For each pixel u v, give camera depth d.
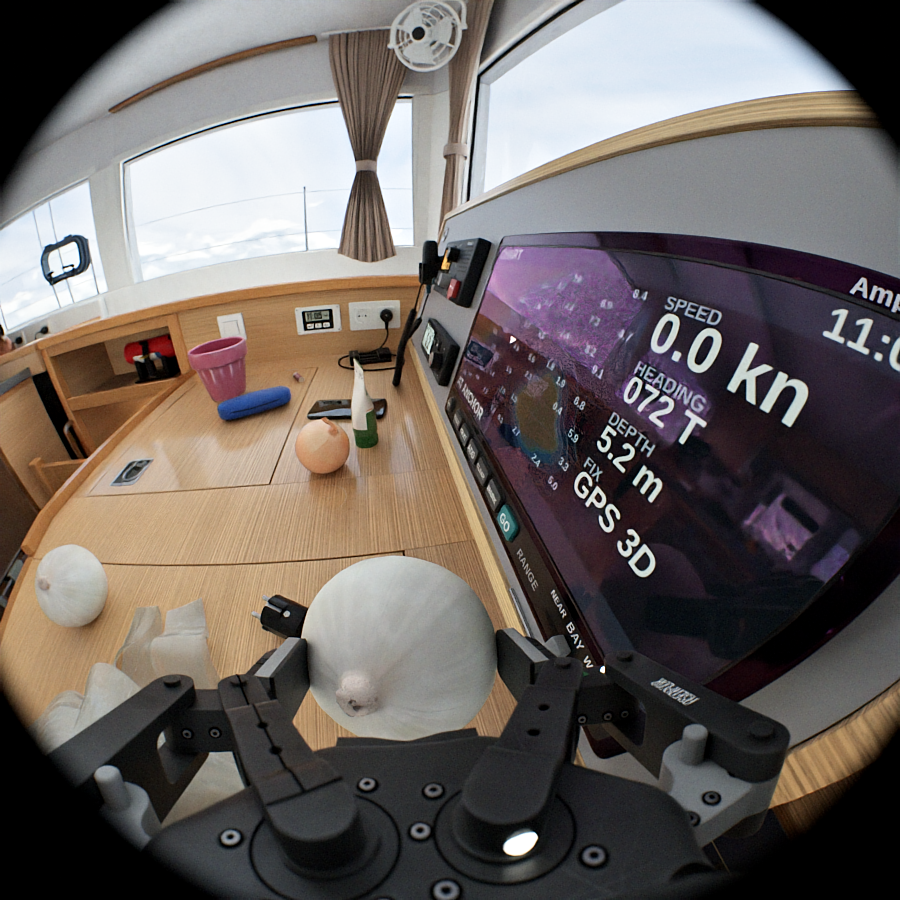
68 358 0.638
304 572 0.292
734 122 0.077
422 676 0.088
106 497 0.325
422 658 0.092
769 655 0.060
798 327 0.067
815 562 0.056
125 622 0.192
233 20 0.294
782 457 0.072
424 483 0.429
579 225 0.203
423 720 0.085
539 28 0.324
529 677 0.082
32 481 0.513
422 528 0.360
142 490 0.353
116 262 0.753
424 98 0.657
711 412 0.098
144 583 0.235
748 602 0.072
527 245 0.250
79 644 0.151
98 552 0.246
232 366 0.589
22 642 0.113
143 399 1.108
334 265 0.938
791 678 0.056
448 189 0.716
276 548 0.313
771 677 0.057
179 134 0.567
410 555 0.326
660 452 0.119
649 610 0.108
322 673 0.090
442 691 0.089
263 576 0.280
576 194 0.207
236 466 0.428
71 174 0.461
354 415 0.461
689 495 0.103
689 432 0.107
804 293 0.064
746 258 0.083
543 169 0.250
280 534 0.330
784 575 0.064
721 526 0.088
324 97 0.613
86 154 0.453
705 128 0.093
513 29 0.355
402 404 0.628
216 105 0.549
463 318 0.430
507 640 0.103
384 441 0.512
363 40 0.496
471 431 0.315
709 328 0.100
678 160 0.117
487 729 0.182
